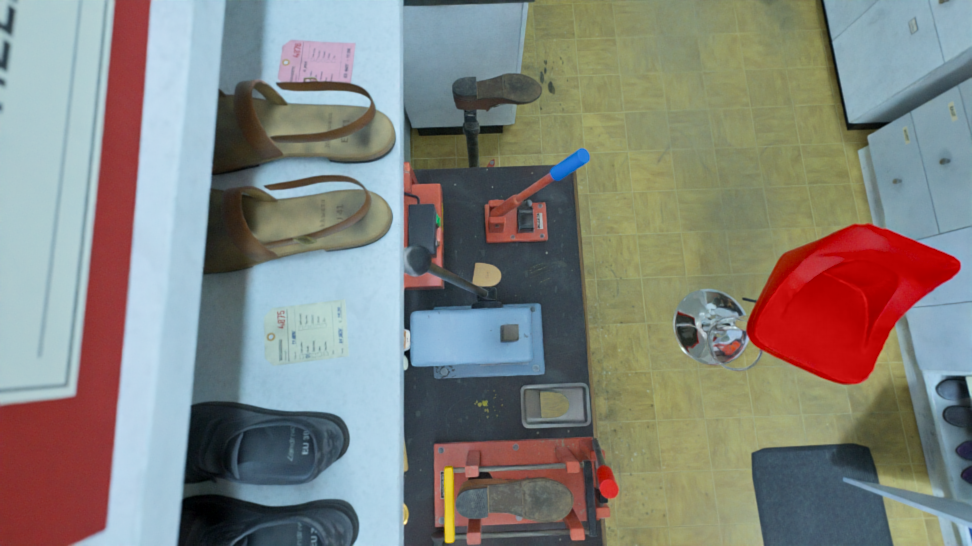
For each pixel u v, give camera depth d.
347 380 0.411
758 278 2.062
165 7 0.188
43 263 0.133
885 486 1.750
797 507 1.868
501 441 1.074
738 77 2.263
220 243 0.423
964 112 1.659
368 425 0.404
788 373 1.979
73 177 0.144
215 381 0.411
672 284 2.055
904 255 1.164
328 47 0.478
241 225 0.365
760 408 1.950
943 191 1.740
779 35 2.310
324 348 0.416
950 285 1.726
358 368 0.413
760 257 2.081
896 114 2.062
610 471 0.698
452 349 0.762
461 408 1.099
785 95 2.244
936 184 1.765
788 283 1.315
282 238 0.422
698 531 1.853
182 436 0.172
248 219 0.428
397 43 0.480
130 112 0.171
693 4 2.346
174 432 0.167
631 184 2.150
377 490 0.393
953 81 1.816
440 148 2.183
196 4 0.191
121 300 0.160
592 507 0.914
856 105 2.080
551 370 1.117
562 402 1.091
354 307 0.424
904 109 2.020
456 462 1.063
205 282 0.429
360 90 0.399
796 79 2.261
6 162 0.125
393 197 0.446
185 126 0.180
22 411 0.124
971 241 1.648
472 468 0.922
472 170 1.221
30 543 0.124
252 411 0.395
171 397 0.166
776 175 2.160
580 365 1.120
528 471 1.060
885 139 1.976
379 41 0.480
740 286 2.054
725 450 1.915
